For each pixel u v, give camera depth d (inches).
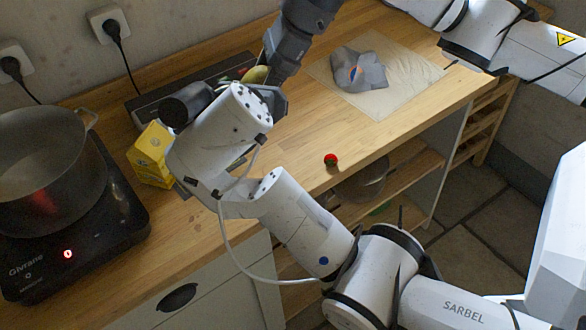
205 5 48.35
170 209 38.60
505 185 80.87
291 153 42.24
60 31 41.07
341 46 49.46
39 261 33.08
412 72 49.22
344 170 40.71
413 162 61.14
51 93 44.27
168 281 34.78
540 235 23.06
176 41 49.01
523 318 17.29
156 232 37.13
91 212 35.79
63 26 40.96
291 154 42.16
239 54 48.82
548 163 71.91
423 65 50.00
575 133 65.27
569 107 64.09
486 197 79.33
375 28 55.23
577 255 18.15
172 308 37.80
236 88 18.49
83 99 45.92
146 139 36.84
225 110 17.98
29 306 33.35
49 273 32.39
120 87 47.61
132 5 43.56
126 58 46.72
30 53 40.72
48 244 34.01
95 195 35.93
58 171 38.56
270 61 28.08
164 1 45.27
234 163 41.58
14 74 38.94
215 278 40.91
